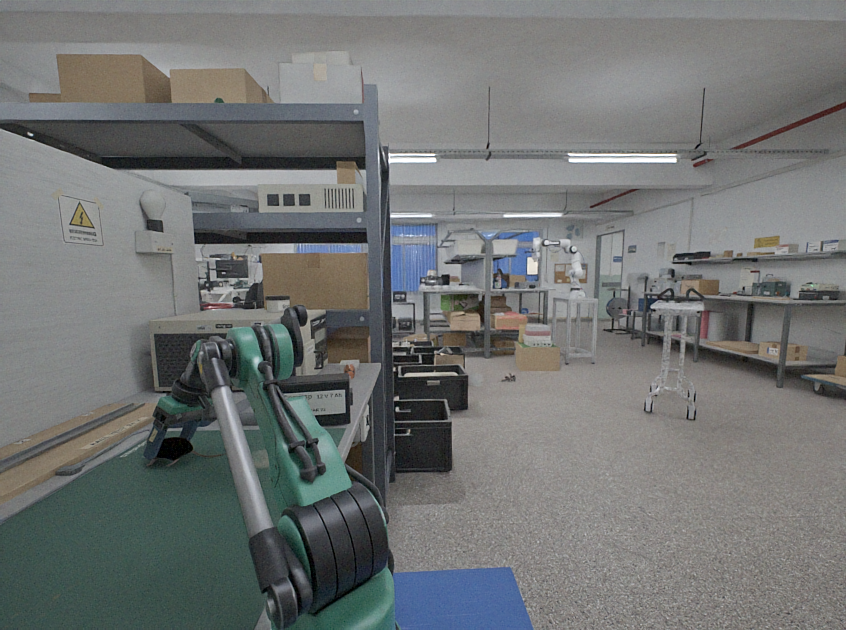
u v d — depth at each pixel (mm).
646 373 4378
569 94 3953
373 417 1447
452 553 1549
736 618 1246
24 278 729
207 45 3077
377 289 1388
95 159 1825
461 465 2272
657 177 5469
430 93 3908
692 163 5458
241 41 2099
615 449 2466
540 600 1321
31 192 744
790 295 4306
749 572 1438
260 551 223
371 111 1313
